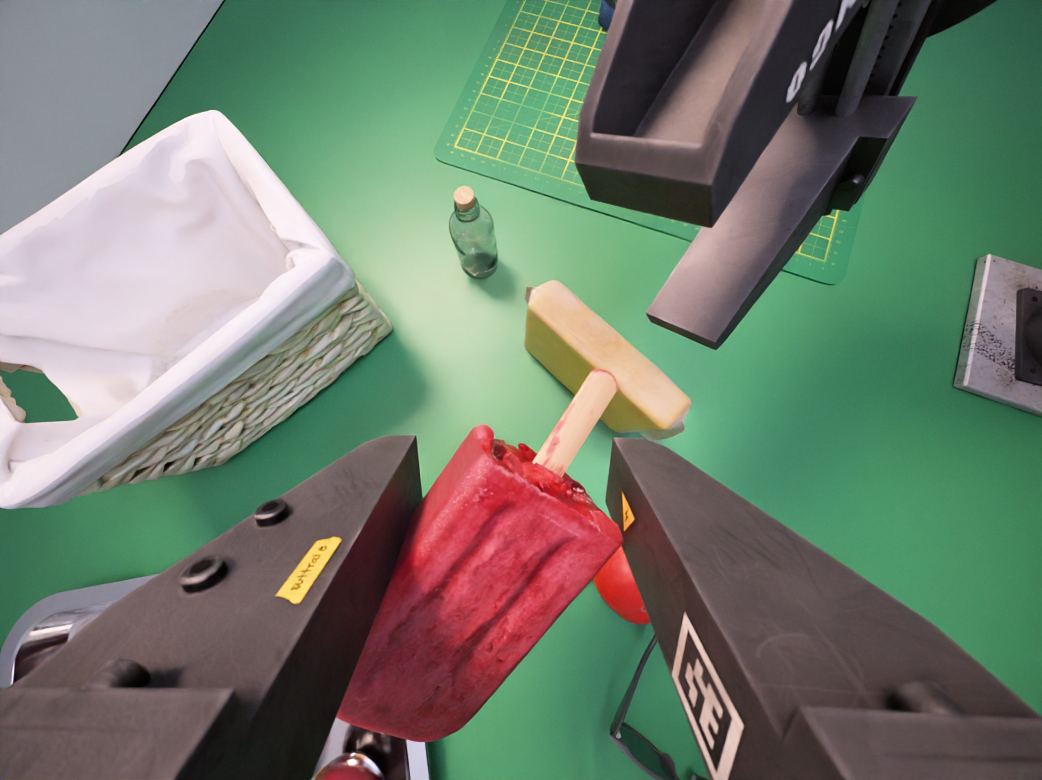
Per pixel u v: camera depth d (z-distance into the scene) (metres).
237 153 0.216
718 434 0.308
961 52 0.370
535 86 0.383
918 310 0.321
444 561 0.084
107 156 0.385
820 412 0.308
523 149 0.369
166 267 0.261
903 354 0.314
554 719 0.274
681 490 0.081
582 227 0.352
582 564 0.091
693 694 0.057
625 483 0.093
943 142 0.352
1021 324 0.301
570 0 0.404
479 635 0.092
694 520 0.072
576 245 0.348
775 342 0.321
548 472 0.095
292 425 0.327
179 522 0.315
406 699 0.093
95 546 0.314
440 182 0.369
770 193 0.107
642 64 0.056
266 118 0.394
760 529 0.069
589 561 0.091
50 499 0.196
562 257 0.347
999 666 0.267
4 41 0.300
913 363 0.312
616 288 0.338
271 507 0.071
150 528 0.315
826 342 0.319
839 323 0.322
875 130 0.096
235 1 0.429
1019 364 0.296
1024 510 0.287
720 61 0.057
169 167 0.229
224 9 0.428
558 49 0.391
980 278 0.317
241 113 0.397
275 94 0.400
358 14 0.417
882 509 0.291
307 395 0.313
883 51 0.089
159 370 0.303
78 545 0.315
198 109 0.401
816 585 0.057
